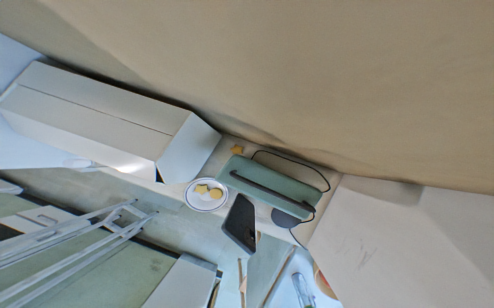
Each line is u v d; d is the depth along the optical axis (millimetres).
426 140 74
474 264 113
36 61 179
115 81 196
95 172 1236
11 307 533
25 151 223
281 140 200
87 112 170
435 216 149
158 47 75
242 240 153
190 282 877
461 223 130
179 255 1122
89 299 662
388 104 58
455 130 59
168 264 972
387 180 220
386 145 97
